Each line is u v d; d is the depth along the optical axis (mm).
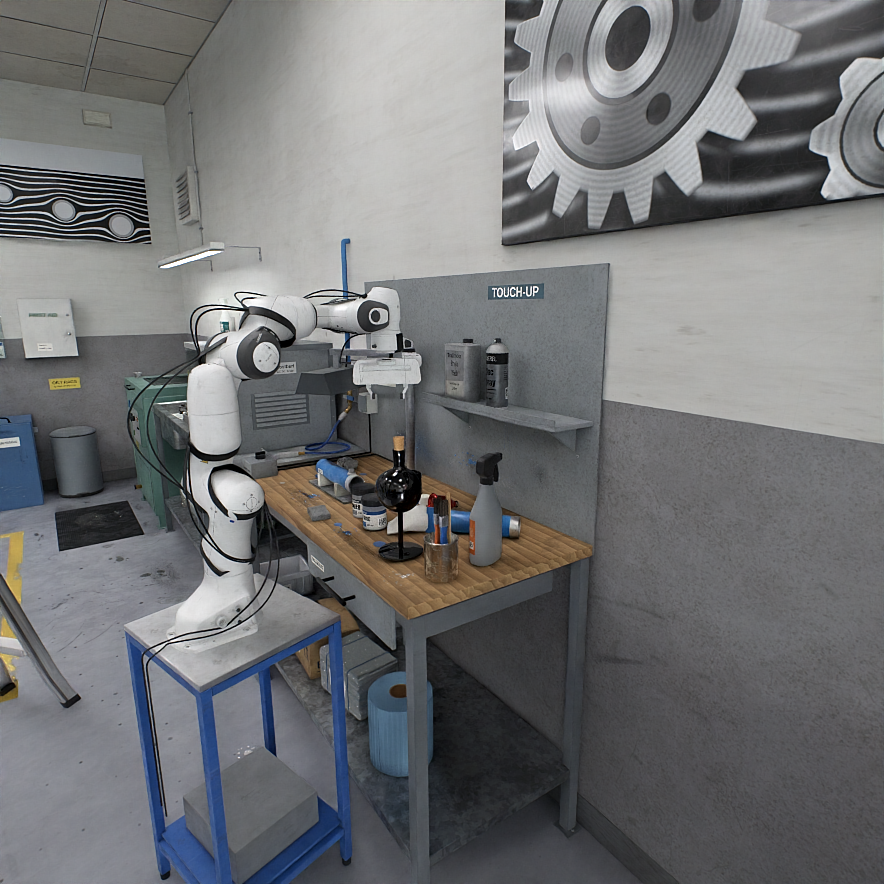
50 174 4633
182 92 4448
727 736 1315
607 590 1554
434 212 1973
